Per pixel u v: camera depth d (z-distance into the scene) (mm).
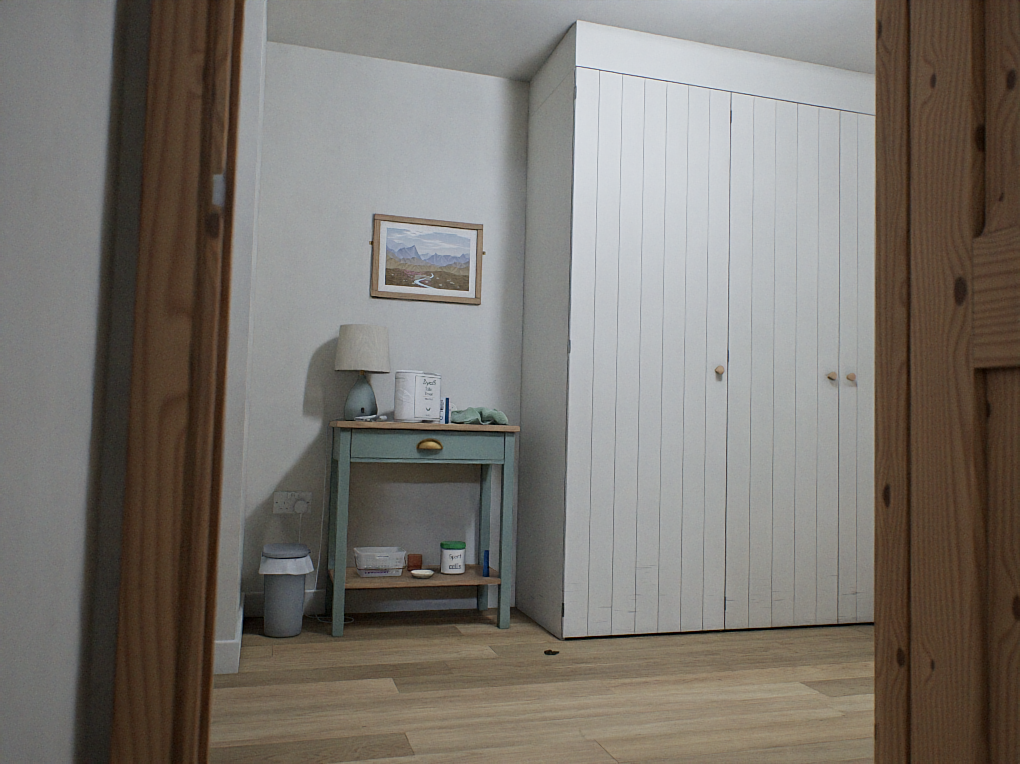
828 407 3372
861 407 3420
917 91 1170
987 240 1040
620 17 3099
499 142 3641
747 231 3298
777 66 3379
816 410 3354
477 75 3625
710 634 3151
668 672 2635
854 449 3399
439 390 3244
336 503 3016
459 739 2022
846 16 3047
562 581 3020
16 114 525
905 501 1207
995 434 1040
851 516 3379
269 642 2865
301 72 3401
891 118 1268
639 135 3177
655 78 3210
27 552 595
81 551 775
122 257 871
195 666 872
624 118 3161
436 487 3484
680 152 3226
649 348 3146
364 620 3225
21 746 602
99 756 842
